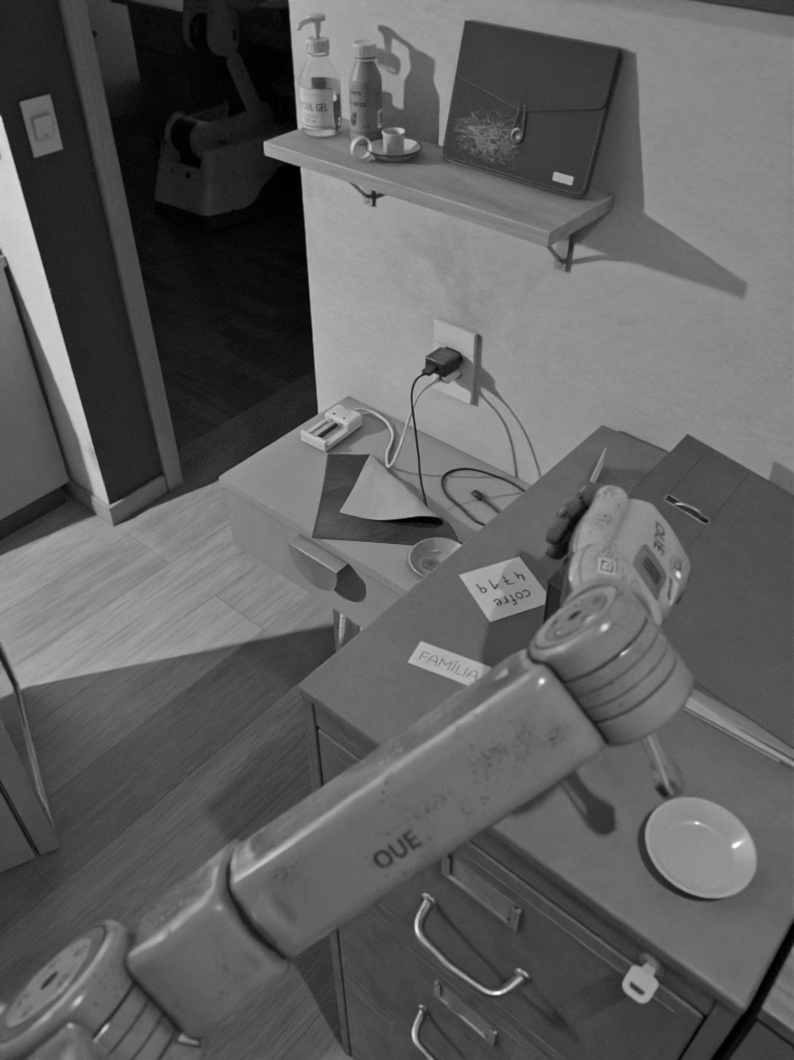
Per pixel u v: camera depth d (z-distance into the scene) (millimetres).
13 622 2327
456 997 1046
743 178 938
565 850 749
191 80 4532
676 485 1003
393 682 882
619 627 542
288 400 3101
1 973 1664
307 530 1307
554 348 1220
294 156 1156
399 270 1336
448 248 1252
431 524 1307
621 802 782
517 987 878
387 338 1431
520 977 881
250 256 3959
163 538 2569
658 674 548
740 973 673
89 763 2007
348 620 1840
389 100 1187
